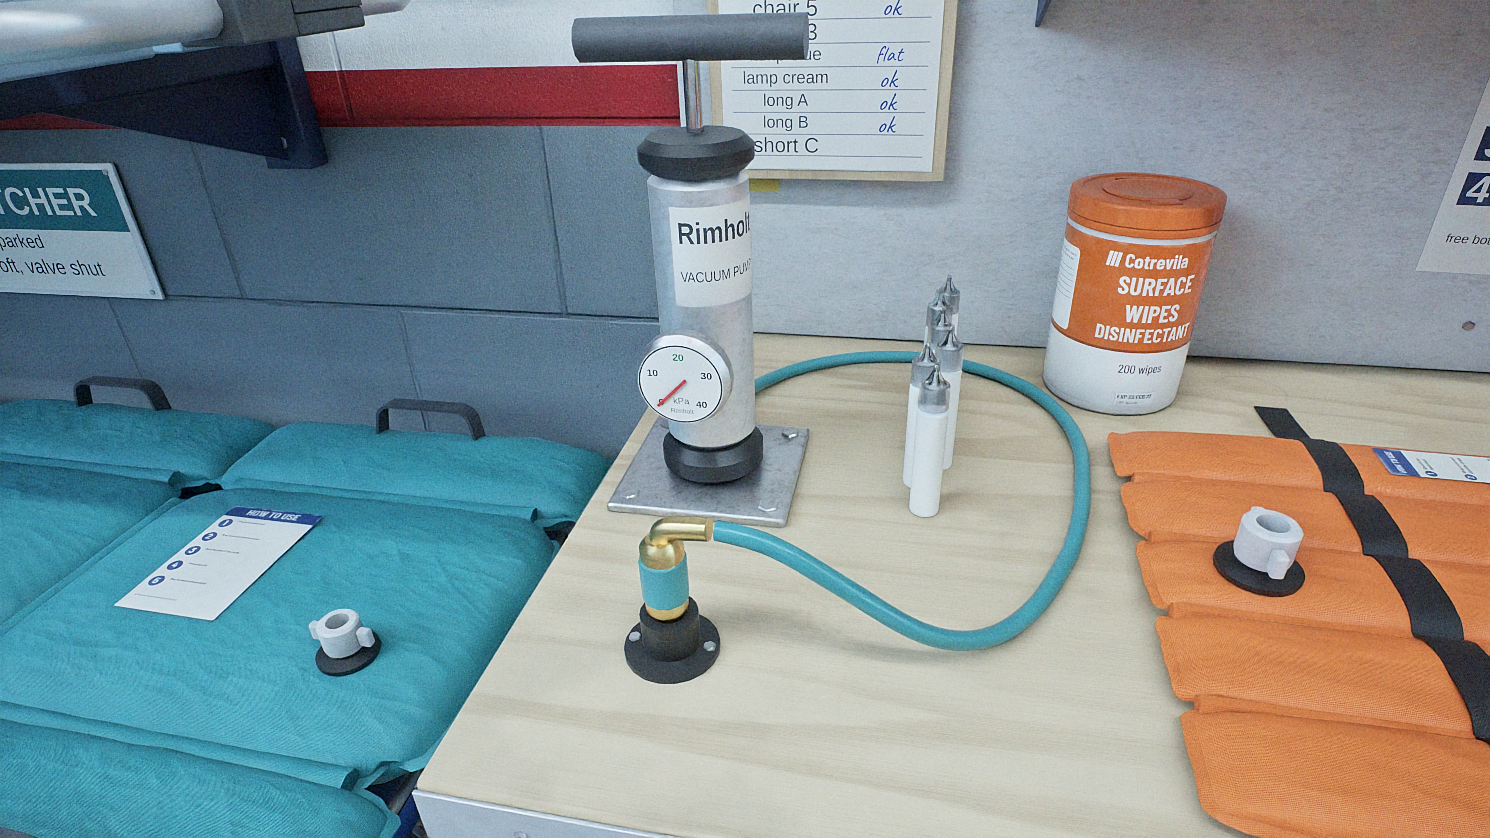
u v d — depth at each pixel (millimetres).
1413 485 600
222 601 758
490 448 989
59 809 577
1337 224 754
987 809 413
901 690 482
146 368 1180
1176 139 748
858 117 773
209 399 1184
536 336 1018
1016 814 410
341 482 957
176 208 1035
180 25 488
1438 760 398
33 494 939
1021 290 845
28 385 1250
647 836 412
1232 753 415
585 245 945
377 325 1059
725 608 547
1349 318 792
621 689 490
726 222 558
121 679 689
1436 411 734
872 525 619
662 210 558
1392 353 799
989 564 576
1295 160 736
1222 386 788
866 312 891
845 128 780
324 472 967
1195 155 751
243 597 764
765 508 624
